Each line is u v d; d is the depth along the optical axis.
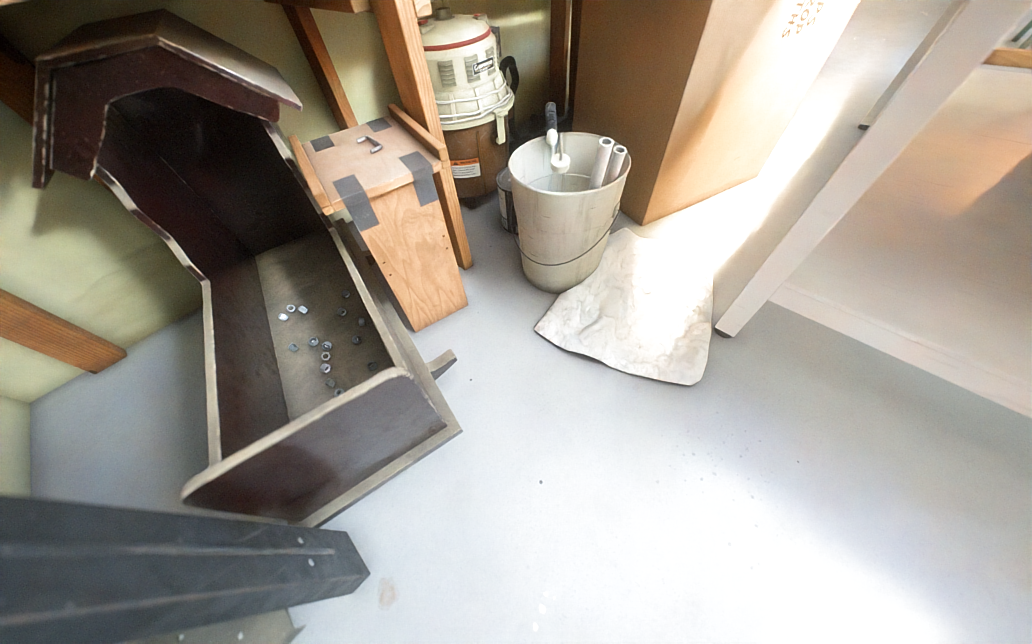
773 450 0.685
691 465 0.682
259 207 0.978
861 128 1.421
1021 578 0.536
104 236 0.874
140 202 0.610
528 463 0.714
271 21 0.890
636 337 0.878
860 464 0.655
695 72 0.793
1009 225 0.699
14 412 0.883
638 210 1.141
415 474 0.722
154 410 0.885
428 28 0.922
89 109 0.503
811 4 0.807
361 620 0.580
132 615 0.262
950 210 0.743
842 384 0.756
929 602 0.529
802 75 0.976
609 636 0.539
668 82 0.847
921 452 0.658
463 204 1.354
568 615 0.559
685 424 0.734
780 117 1.074
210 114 0.794
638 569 0.588
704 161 1.058
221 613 0.346
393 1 0.568
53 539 0.244
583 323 0.926
